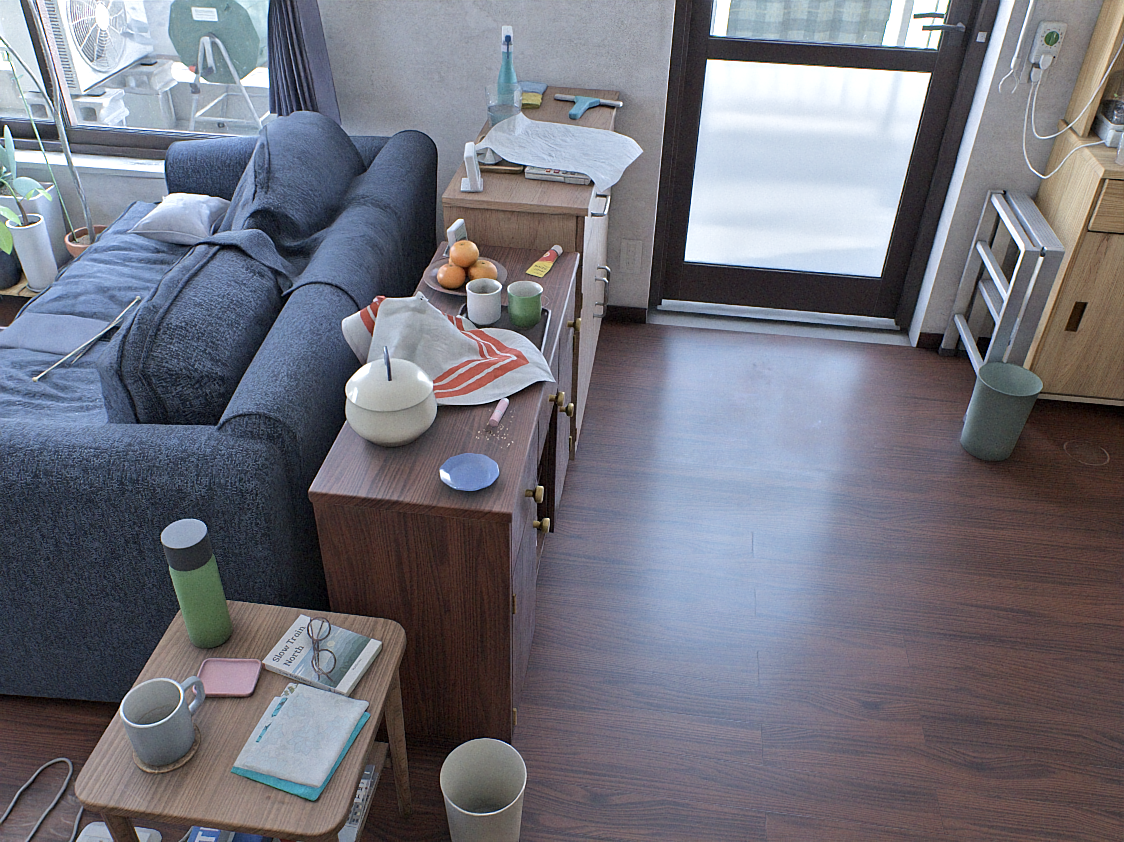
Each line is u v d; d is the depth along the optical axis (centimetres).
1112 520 255.3
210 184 282.0
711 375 307.9
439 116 300.9
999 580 236.0
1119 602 231.0
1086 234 256.8
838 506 257.2
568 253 219.7
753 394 299.7
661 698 204.8
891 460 274.1
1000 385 276.7
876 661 214.4
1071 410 296.8
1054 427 289.2
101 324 236.9
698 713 201.9
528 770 189.9
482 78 292.2
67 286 252.8
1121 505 260.4
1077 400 286.1
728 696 205.6
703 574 235.2
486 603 160.5
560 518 250.5
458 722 180.6
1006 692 208.3
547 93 282.9
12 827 177.5
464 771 174.8
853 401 297.9
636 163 301.3
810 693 206.8
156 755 129.8
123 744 135.1
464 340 175.6
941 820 183.3
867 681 209.8
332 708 140.0
